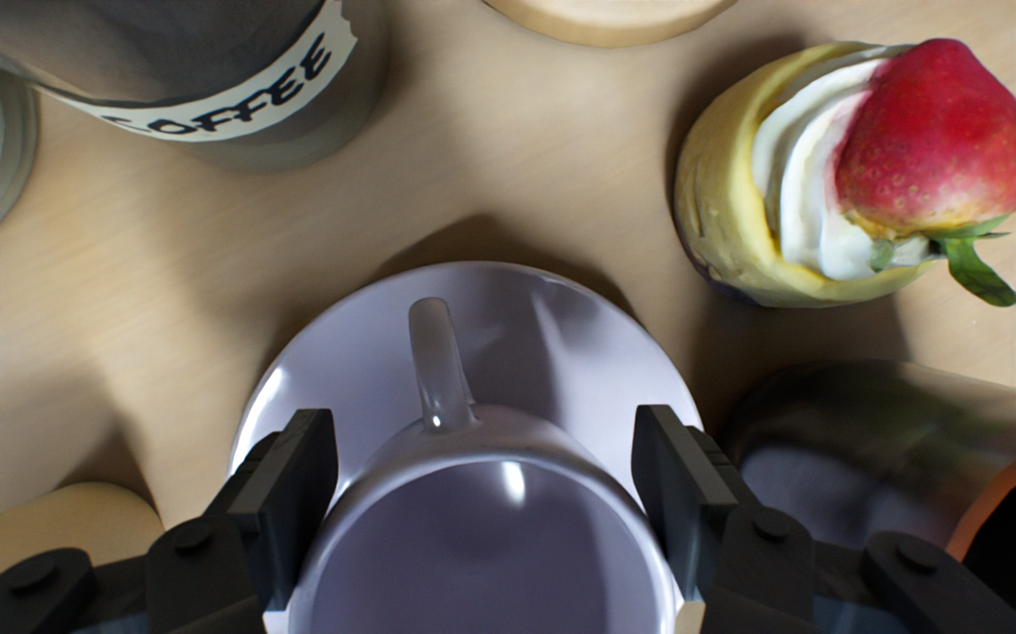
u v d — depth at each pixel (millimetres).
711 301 178
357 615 124
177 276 163
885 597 71
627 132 172
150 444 166
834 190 129
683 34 171
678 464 96
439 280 149
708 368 180
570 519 152
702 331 179
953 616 64
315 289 167
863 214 127
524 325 158
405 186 167
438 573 156
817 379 149
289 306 167
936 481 100
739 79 174
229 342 166
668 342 178
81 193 159
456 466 160
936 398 119
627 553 118
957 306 186
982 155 111
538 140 170
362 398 158
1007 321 188
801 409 143
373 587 136
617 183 173
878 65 124
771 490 139
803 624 58
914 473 105
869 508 110
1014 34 181
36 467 164
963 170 112
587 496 141
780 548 75
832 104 124
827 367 154
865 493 113
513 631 142
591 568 139
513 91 168
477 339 159
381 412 160
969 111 112
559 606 142
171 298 164
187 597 67
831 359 183
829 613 73
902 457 110
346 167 165
